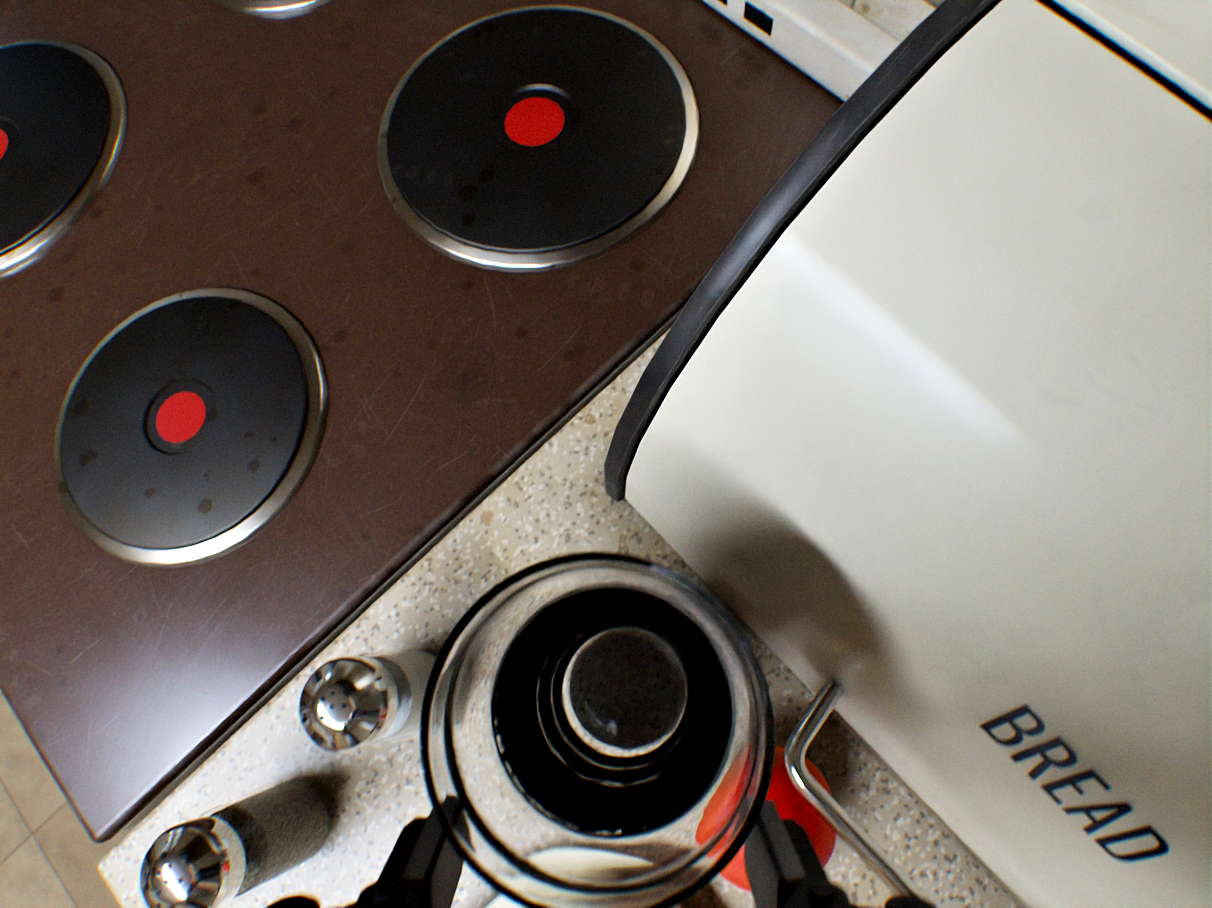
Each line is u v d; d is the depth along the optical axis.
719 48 0.423
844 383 0.207
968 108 0.189
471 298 0.382
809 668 0.278
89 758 0.324
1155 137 0.179
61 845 1.142
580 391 0.365
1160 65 0.182
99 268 0.402
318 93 0.429
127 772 0.321
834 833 0.264
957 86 0.190
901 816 0.296
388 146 0.405
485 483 0.356
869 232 0.197
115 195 0.416
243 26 0.450
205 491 0.351
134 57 0.448
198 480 0.352
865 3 0.397
